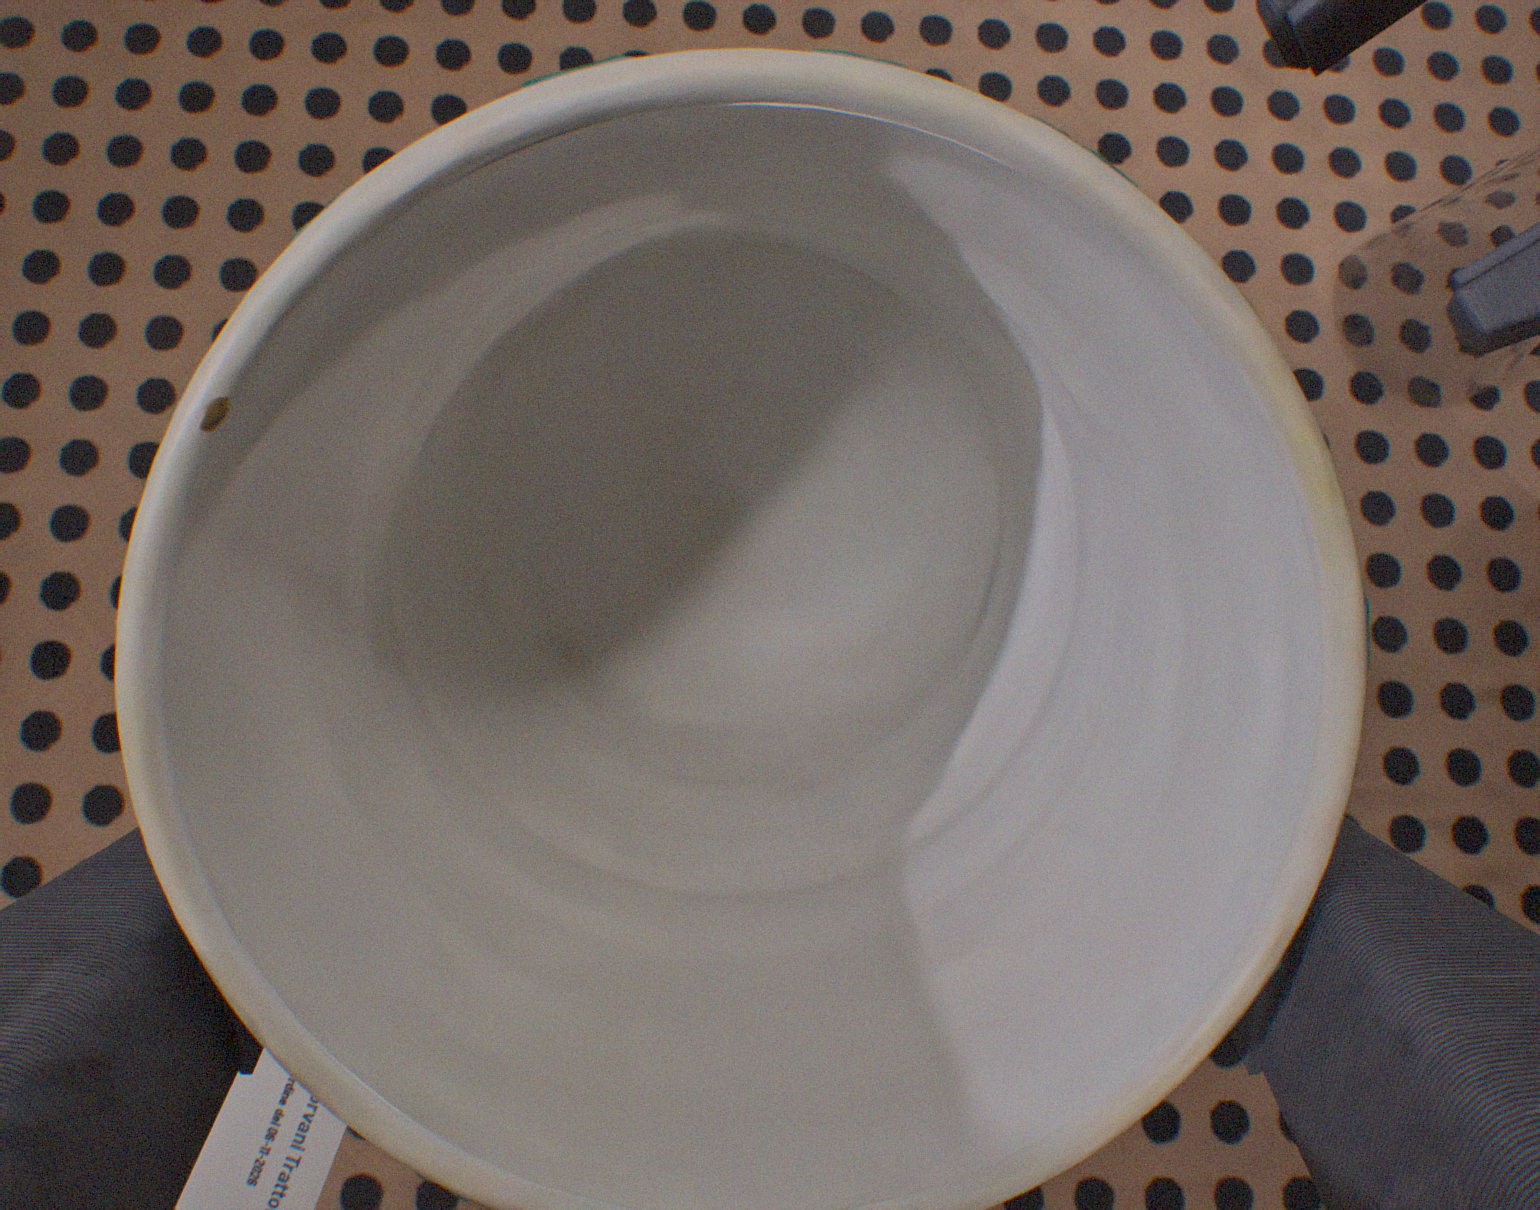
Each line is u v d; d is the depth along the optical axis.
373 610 0.107
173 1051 0.080
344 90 0.474
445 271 0.082
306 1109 0.396
